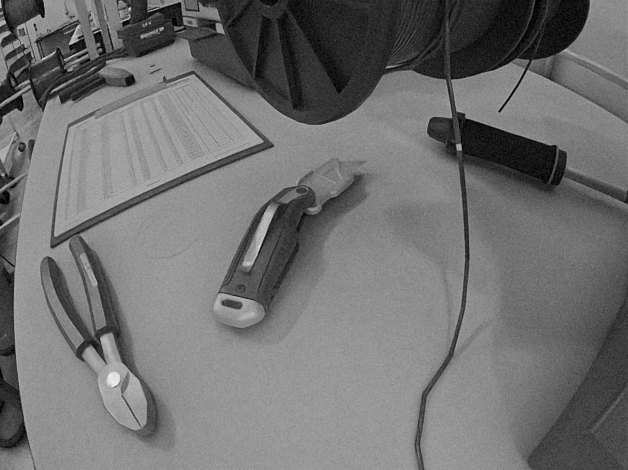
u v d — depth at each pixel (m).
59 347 0.180
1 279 0.975
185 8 0.473
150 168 0.309
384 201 0.259
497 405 0.148
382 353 0.177
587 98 0.451
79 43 1.452
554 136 0.326
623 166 0.287
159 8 1.633
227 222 0.254
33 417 0.142
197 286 0.214
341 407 0.158
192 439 0.146
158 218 0.263
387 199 0.261
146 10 0.640
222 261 0.228
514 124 0.342
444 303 0.195
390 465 0.135
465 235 0.173
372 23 0.106
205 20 0.470
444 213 0.247
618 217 0.232
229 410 0.158
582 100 0.410
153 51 0.698
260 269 0.196
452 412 0.149
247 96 0.414
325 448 0.143
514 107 0.373
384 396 0.160
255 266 0.198
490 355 0.168
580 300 0.183
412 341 0.180
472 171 0.281
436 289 0.202
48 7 4.894
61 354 0.177
